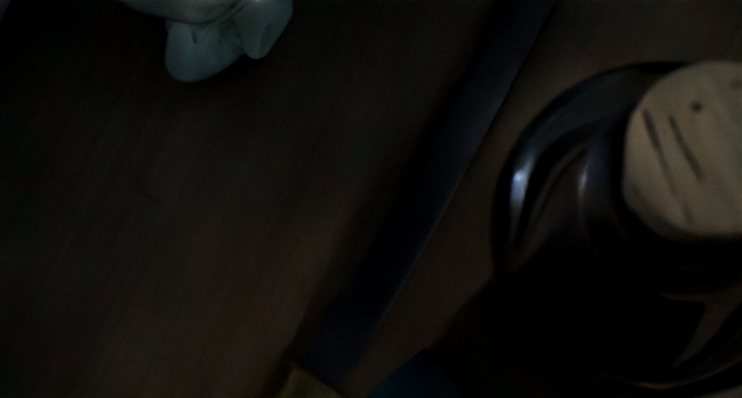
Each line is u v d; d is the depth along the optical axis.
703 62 0.200
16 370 0.210
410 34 0.209
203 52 0.195
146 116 0.214
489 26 0.201
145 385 0.206
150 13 0.175
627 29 0.203
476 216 0.202
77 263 0.212
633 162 0.098
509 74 0.198
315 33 0.212
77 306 0.210
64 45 0.219
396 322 0.201
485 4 0.208
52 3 0.221
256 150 0.210
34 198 0.215
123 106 0.215
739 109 0.098
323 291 0.204
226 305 0.206
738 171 0.097
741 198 0.096
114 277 0.210
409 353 0.199
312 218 0.206
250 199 0.208
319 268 0.204
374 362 0.200
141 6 0.171
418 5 0.210
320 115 0.209
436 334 0.199
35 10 0.221
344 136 0.208
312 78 0.210
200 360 0.205
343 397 0.191
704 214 0.097
